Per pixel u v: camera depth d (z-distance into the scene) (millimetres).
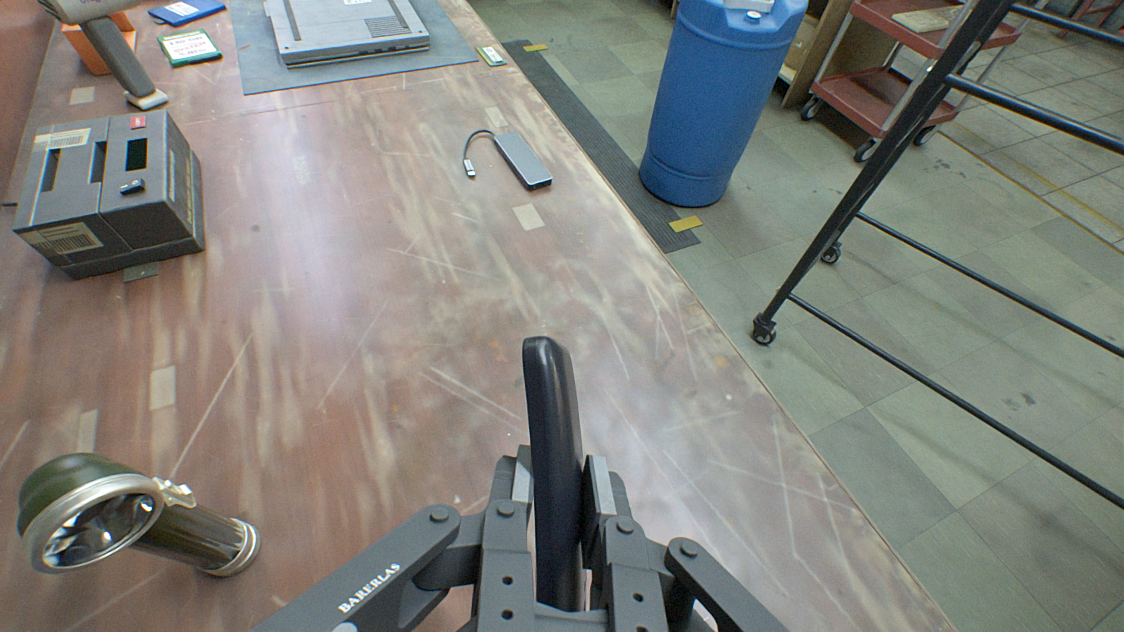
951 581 1071
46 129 501
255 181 583
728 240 1679
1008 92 2509
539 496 157
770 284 1569
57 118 626
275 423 406
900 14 1764
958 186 1974
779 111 2224
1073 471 1017
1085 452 1287
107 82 683
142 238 473
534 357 163
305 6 811
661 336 490
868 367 1401
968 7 1510
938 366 1421
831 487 409
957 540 1125
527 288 514
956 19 1544
